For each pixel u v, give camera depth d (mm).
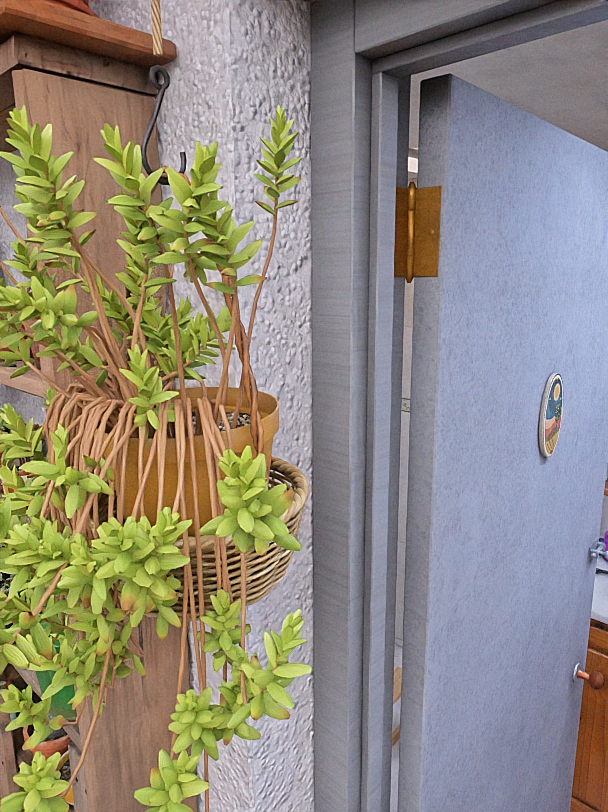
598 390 1105
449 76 573
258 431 393
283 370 606
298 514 445
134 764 673
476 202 646
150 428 396
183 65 549
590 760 1882
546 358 875
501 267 716
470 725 849
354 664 673
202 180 266
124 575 269
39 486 380
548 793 1240
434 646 722
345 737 688
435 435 651
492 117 647
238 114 521
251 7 515
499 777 981
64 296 306
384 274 589
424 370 645
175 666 695
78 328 341
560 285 877
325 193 579
